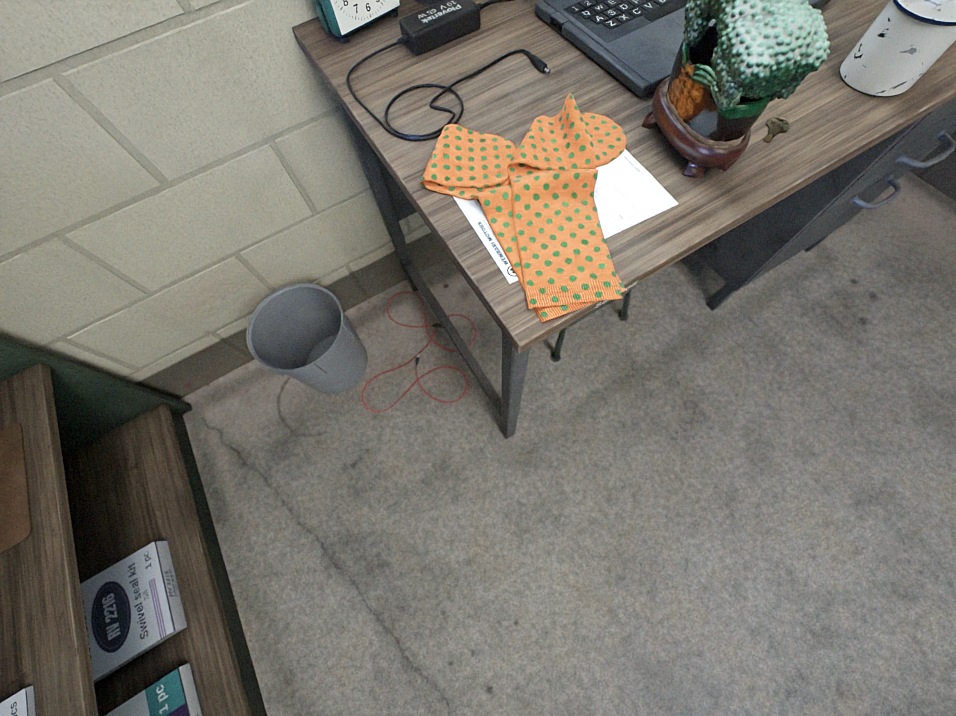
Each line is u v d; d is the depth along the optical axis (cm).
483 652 89.6
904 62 43.4
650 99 49.5
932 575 89.3
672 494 99.7
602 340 117.4
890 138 64.3
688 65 38.6
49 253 69.6
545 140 47.1
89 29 51.3
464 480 104.6
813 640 86.2
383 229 107.1
